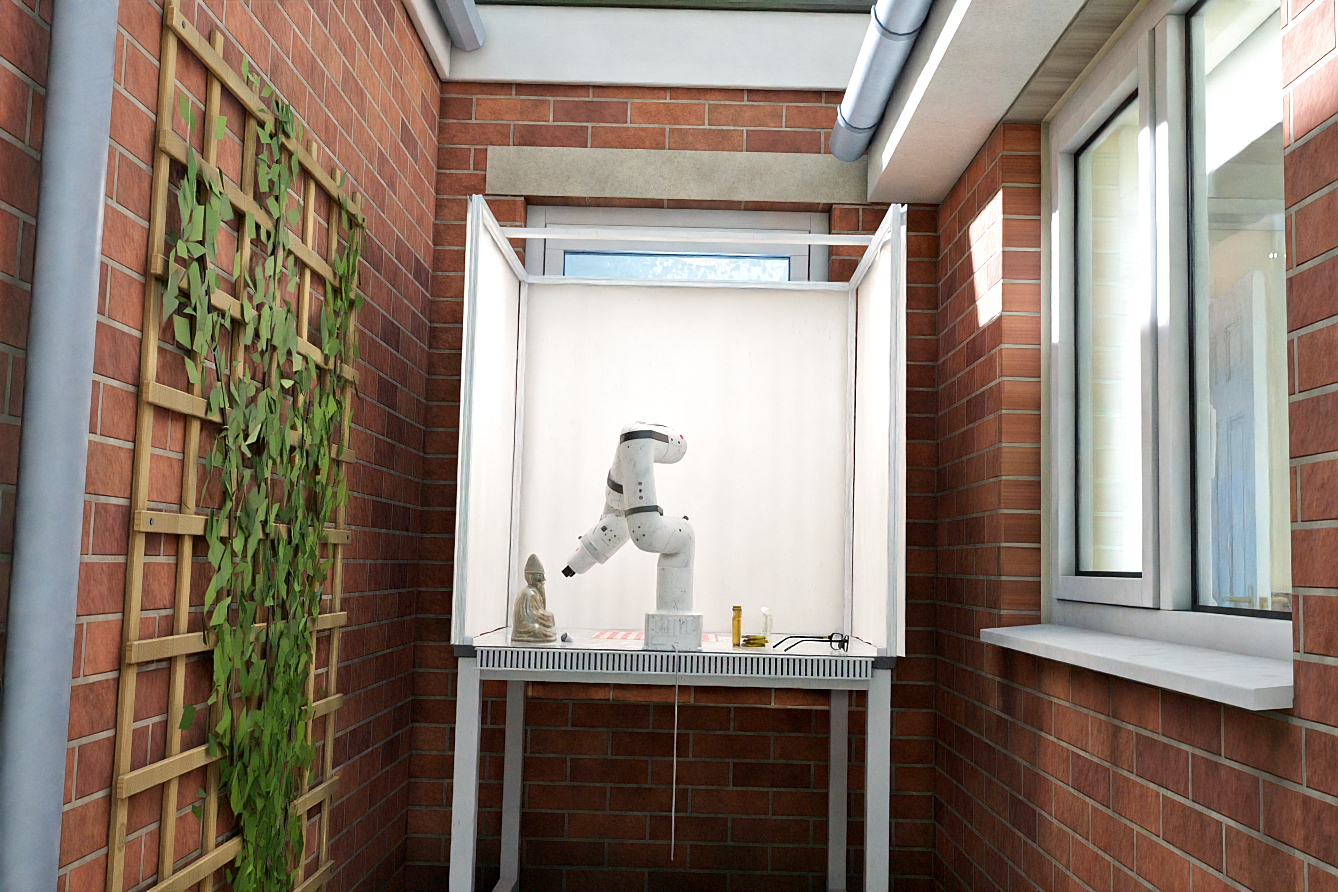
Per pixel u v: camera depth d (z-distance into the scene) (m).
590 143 3.798
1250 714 1.636
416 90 3.481
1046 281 2.995
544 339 3.656
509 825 3.469
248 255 2.152
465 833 2.732
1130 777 2.061
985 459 3.108
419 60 3.509
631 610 3.585
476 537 3.062
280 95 2.335
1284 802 1.538
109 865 1.700
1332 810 1.426
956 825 3.323
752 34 3.797
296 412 2.386
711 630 3.573
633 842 3.608
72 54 1.433
